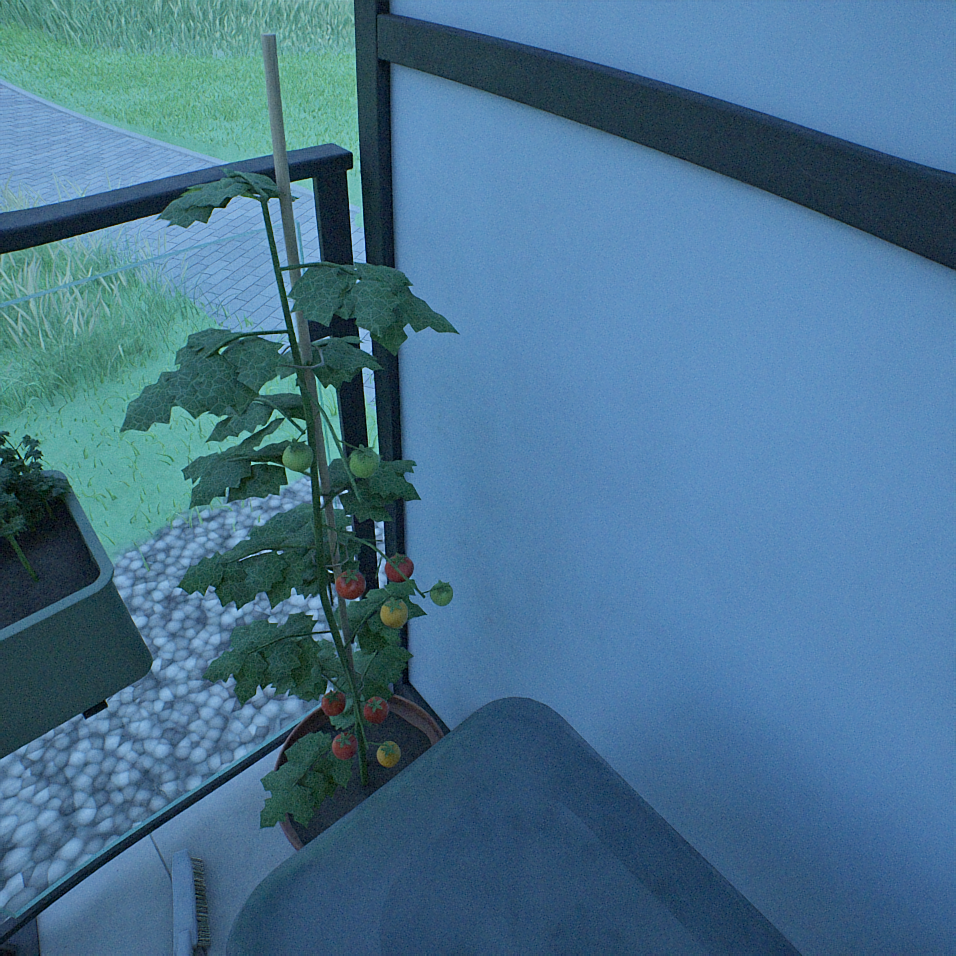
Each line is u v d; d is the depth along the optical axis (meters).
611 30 0.427
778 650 0.552
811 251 0.393
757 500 0.504
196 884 1.130
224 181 0.465
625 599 0.686
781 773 0.612
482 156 0.572
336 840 0.423
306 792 0.902
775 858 0.673
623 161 0.467
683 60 0.399
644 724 0.759
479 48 0.501
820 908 0.649
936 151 0.320
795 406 0.446
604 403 0.586
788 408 0.451
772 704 0.584
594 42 0.441
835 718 0.532
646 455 0.574
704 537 0.563
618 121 0.439
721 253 0.440
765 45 0.359
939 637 0.430
